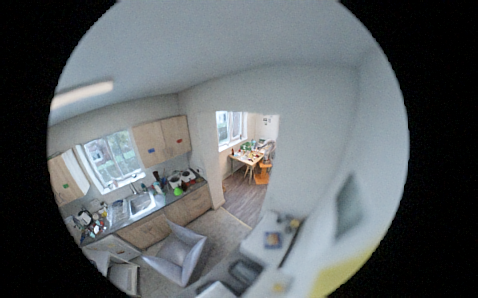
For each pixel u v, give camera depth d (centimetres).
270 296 13.8
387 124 8.3
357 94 24.8
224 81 83.0
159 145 128.4
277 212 86.3
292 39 22.4
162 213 120.3
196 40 26.2
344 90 29.6
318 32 14.0
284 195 76.2
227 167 306.5
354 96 26.5
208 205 194.5
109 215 75.0
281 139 66.4
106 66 18.9
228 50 37.0
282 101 57.6
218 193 200.9
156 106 135.4
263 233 66.1
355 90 25.0
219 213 197.4
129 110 105.7
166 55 32.1
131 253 71.9
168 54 31.8
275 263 40.7
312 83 41.0
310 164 55.7
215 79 89.1
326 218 31.3
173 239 102.2
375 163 12.3
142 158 112.5
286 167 69.2
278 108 61.0
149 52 25.2
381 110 10.3
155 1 6.1
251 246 56.9
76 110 36.0
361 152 21.2
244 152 294.7
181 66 49.5
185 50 32.1
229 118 288.4
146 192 135.3
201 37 24.8
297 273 20.2
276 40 25.5
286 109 57.6
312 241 29.9
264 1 9.3
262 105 68.1
